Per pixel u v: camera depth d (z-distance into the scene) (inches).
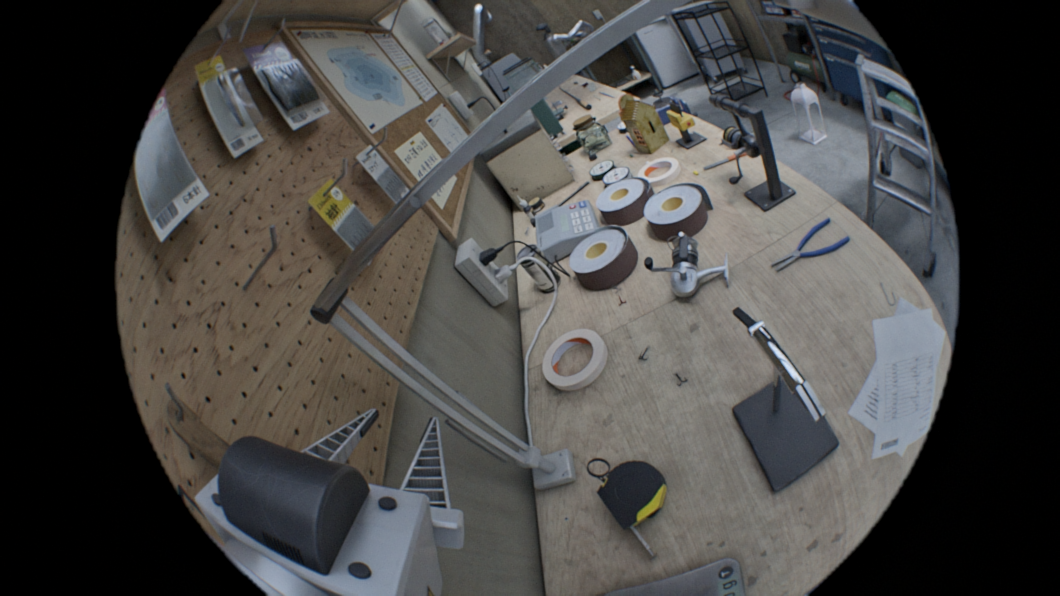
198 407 5.02
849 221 17.35
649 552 11.75
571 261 28.70
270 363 8.21
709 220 25.98
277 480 2.35
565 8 127.59
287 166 12.24
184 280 6.04
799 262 18.50
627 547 13.06
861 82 26.44
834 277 16.09
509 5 125.06
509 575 12.21
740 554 9.64
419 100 34.21
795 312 16.68
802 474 10.56
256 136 10.06
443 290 22.08
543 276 29.61
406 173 23.79
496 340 25.16
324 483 2.57
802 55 70.74
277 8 13.30
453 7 122.69
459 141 40.26
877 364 11.04
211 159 7.99
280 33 14.32
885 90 36.70
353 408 10.41
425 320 18.73
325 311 8.92
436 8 115.35
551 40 121.00
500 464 17.49
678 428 16.59
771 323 17.31
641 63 139.87
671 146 37.30
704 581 9.13
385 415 11.57
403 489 4.95
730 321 19.17
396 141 24.61
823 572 4.75
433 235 22.34
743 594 7.26
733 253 22.42
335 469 2.89
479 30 100.68
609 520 14.72
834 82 59.18
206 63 6.26
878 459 7.71
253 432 6.44
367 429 7.22
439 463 6.28
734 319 19.08
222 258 7.80
